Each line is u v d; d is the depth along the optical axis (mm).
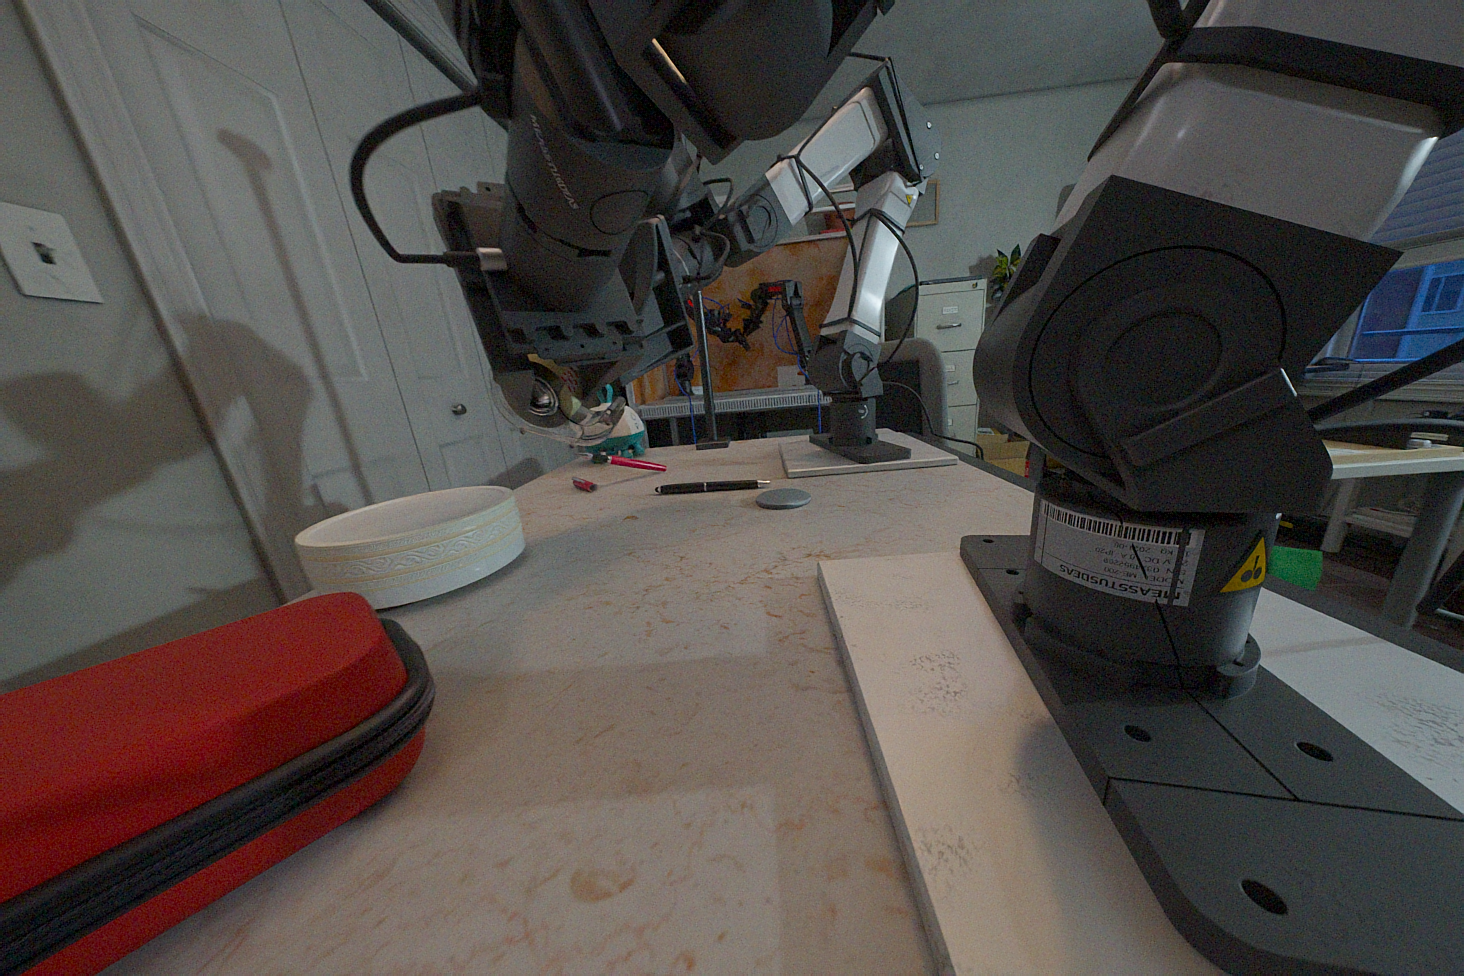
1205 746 116
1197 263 103
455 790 146
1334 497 2027
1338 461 778
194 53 774
